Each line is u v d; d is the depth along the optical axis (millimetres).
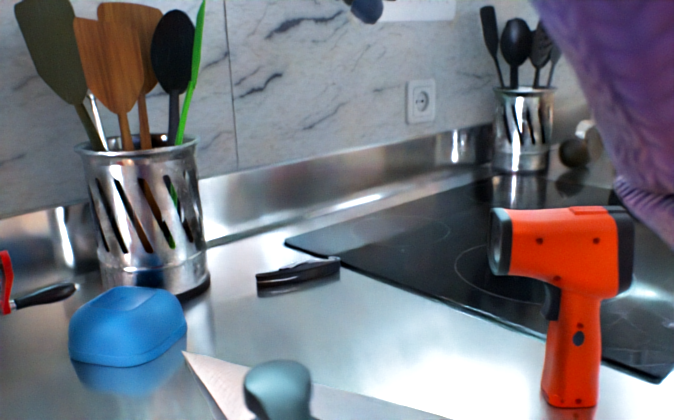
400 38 1058
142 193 596
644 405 443
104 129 723
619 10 153
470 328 571
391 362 514
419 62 1108
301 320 598
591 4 156
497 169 1238
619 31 156
